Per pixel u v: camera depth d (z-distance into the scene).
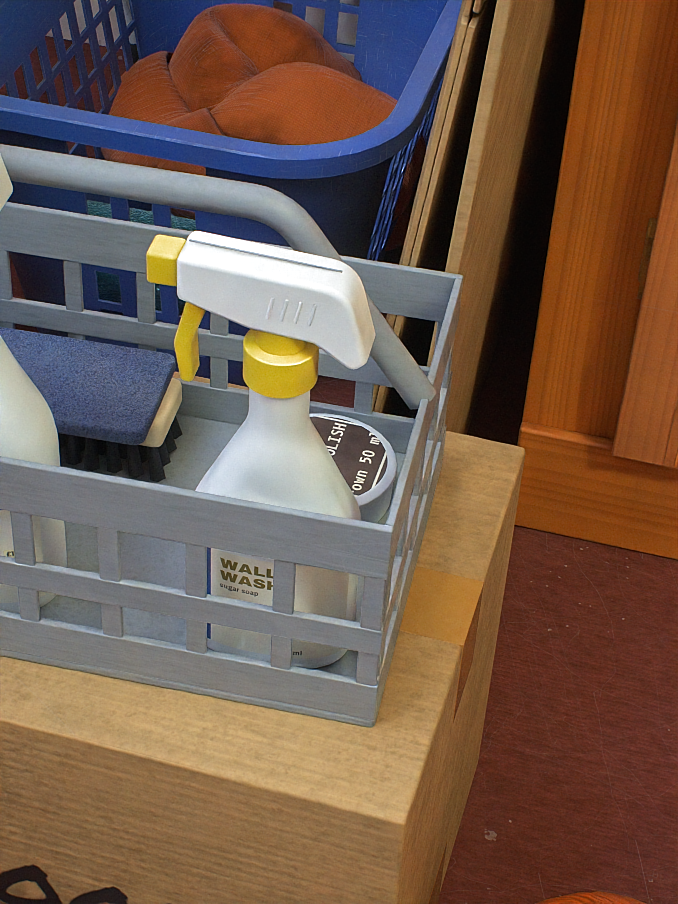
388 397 1.083
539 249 1.670
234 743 0.839
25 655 0.869
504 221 1.219
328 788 0.821
